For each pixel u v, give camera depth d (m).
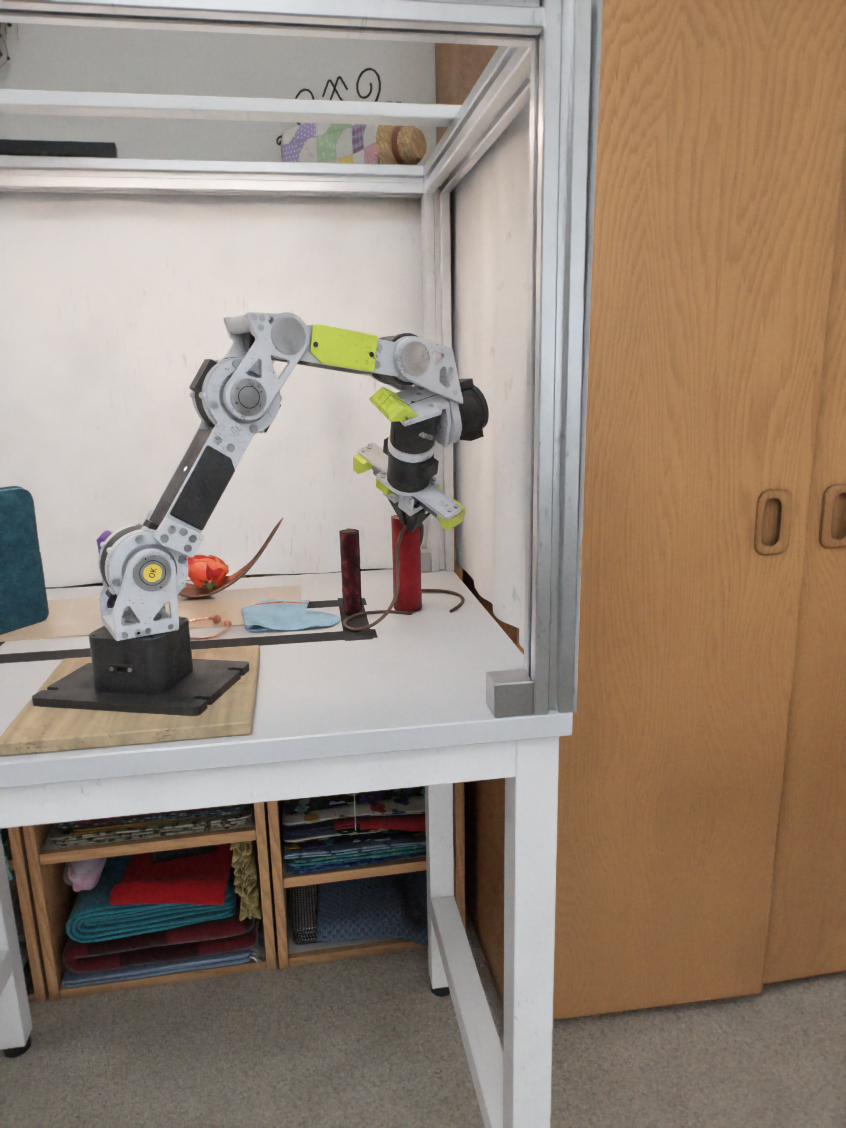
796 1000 1.528
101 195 1.189
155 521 0.811
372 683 0.877
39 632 1.067
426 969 1.626
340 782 0.779
